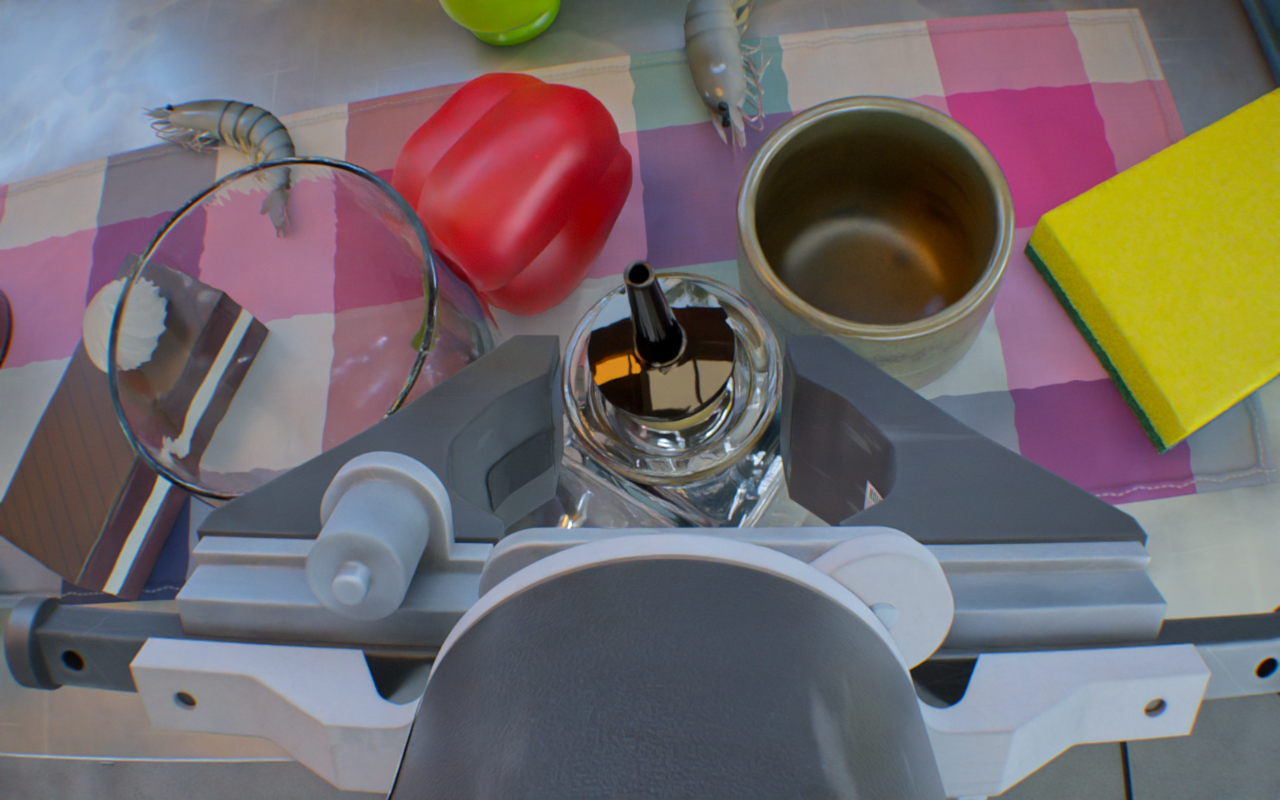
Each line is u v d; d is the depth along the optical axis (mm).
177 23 460
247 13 454
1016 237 367
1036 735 110
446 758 82
